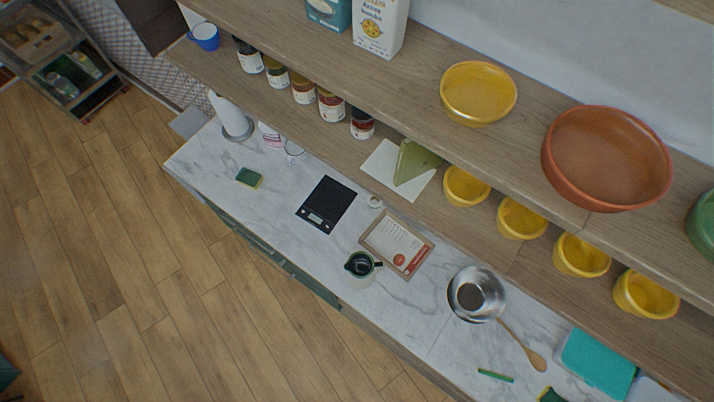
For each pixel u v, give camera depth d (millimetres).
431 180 1020
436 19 768
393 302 1332
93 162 2614
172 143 2678
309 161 1576
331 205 1472
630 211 613
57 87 2494
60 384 2031
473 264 1389
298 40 777
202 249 2347
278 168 1562
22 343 2119
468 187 989
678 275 569
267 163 1573
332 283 1361
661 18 533
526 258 928
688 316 869
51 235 2389
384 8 649
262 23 798
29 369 2062
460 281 1278
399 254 1388
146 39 1513
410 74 737
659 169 612
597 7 572
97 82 2624
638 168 638
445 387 1914
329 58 756
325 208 1467
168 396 2005
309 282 1851
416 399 1995
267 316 2176
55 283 2261
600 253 872
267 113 1116
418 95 715
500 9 669
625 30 573
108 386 2026
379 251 1393
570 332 1175
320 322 2161
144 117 2775
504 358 1254
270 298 2219
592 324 862
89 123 2753
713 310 558
